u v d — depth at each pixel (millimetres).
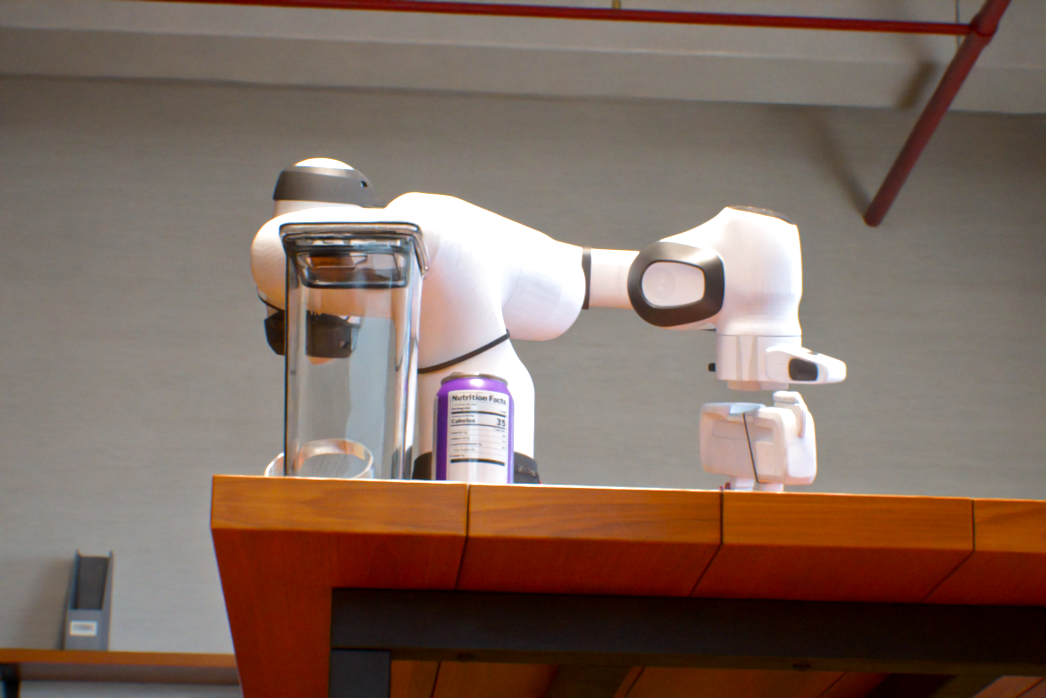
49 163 7851
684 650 2192
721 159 8010
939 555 2046
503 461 2165
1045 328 7935
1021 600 2204
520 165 7958
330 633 2176
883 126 8079
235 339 7742
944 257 7975
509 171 7950
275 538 2019
